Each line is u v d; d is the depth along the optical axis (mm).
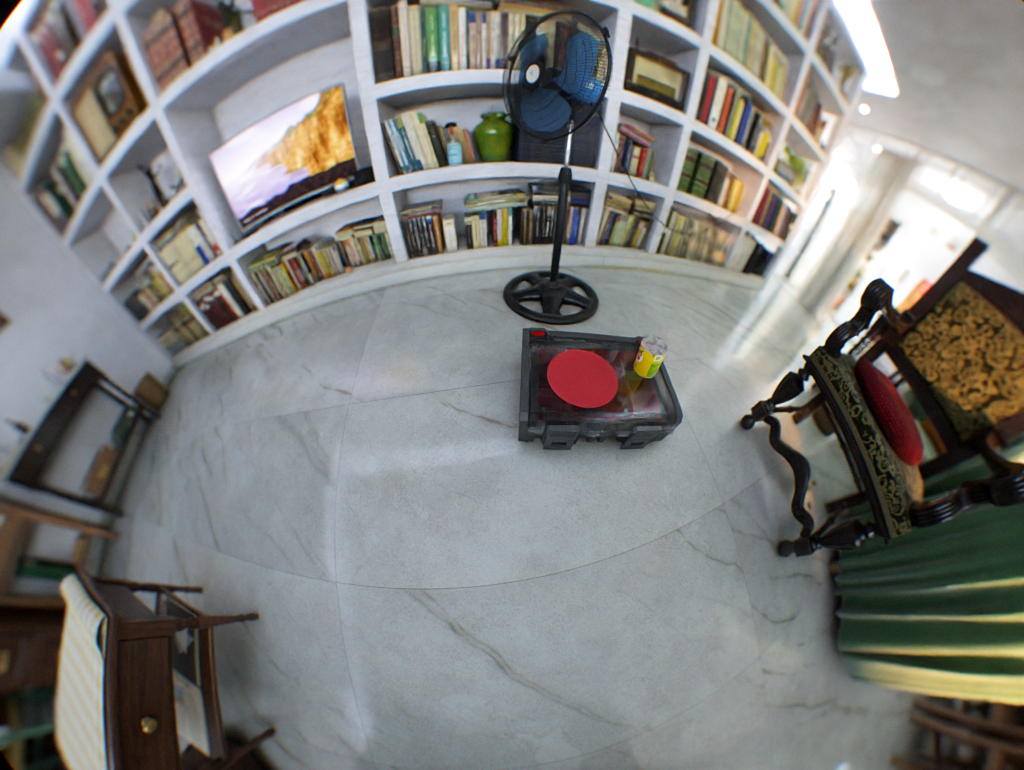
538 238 1187
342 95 359
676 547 506
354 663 276
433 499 588
